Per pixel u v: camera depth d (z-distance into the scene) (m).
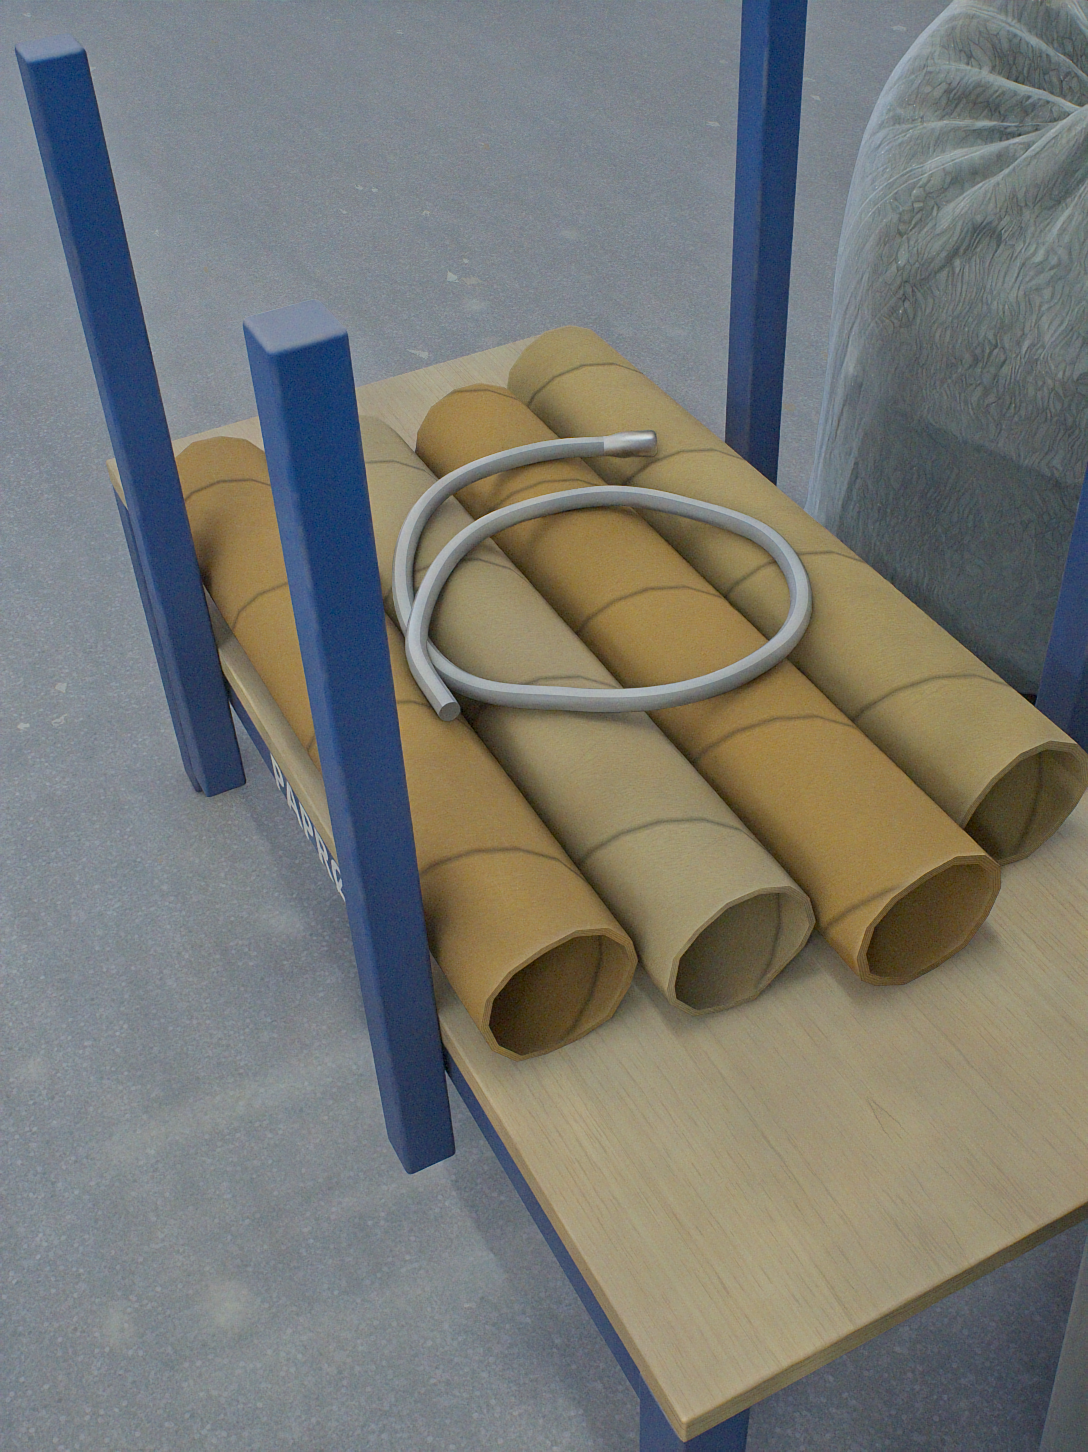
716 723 0.857
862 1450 0.955
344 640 0.634
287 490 0.587
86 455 1.827
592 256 2.151
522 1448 0.964
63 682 1.525
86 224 0.834
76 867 1.342
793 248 2.146
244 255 2.197
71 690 1.515
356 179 2.373
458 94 2.613
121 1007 1.229
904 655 0.875
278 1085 1.169
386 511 1.008
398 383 1.281
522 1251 1.062
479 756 0.842
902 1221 0.713
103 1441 0.977
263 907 1.300
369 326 2.029
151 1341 1.024
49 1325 1.035
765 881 0.762
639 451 1.029
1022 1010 0.796
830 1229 0.711
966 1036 0.786
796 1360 0.667
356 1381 1.000
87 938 1.283
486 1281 1.047
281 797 1.395
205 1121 1.149
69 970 1.259
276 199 2.332
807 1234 0.710
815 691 0.867
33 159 2.485
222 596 0.992
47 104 0.790
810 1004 0.805
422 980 0.782
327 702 0.651
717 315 2.014
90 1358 1.017
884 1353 0.999
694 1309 0.686
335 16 2.930
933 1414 0.969
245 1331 1.027
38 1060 1.194
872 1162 0.736
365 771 0.682
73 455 1.828
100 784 1.417
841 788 0.800
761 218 1.036
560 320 2.020
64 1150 1.135
